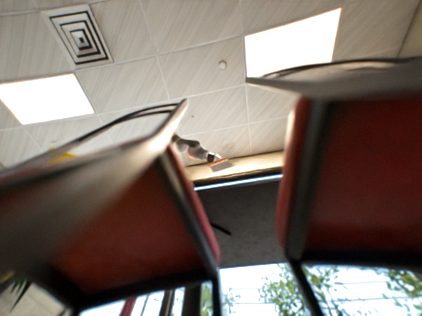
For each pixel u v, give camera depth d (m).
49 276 0.317
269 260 0.812
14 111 2.238
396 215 0.268
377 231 0.284
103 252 0.316
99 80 2.063
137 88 2.096
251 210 0.671
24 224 0.057
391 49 1.928
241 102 2.164
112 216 0.276
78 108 2.205
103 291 0.362
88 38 1.880
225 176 2.074
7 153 2.515
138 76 2.036
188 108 2.200
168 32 1.842
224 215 0.685
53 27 1.850
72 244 0.304
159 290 0.327
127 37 1.870
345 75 0.140
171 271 0.344
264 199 0.645
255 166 2.138
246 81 0.502
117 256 0.321
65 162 0.235
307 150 0.206
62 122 2.303
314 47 1.893
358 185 0.245
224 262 0.824
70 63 1.990
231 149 2.467
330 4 1.755
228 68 1.989
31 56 1.977
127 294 0.337
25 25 1.861
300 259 0.290
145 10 1.768
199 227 0.277
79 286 0.360
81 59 1.961
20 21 1.850
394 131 0.209
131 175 0.121
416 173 0.235
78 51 1.930
